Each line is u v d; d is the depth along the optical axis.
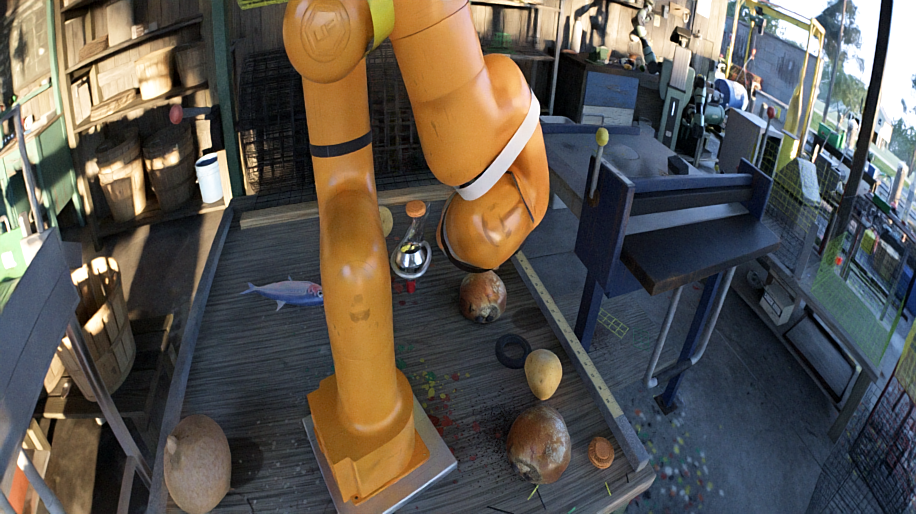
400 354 0.678
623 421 0.576
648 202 0.938
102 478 0.938
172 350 1.387
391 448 0.455
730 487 1.307
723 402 1.664
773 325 1.941
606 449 0.547
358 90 0.413
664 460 1.437
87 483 0.882
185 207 2.337
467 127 0.336
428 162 0.369
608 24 3.517
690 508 1.260
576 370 0.683
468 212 0.395
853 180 1.649
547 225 2.807
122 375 1.026
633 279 1.046
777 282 2.120
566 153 1.321
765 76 6.878
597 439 0.561
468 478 0.517
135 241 2.164
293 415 0.552
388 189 1.138
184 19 1.945
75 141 1.611
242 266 0.805
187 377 0.551
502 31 3.206
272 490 0.453
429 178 1.200
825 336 1.872
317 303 0.712
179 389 0.509
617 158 1.356
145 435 1.043
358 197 0.427
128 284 1.822
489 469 0.531
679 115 2.711
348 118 0.417
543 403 0.626
